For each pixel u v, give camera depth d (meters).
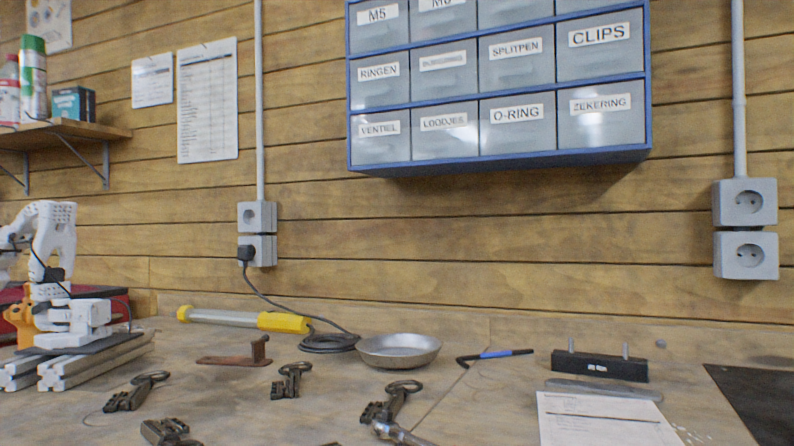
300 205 1.141
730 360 0.765
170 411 0.612
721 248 0.740
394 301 1.038
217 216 1.251
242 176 1.215
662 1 0.825
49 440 0.532
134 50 1.382
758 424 0.539
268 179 1.180
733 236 0.733
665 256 0.823
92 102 1.331
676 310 0.816
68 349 0.760
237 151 1.222
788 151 0.754
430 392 0.668
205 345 0.961
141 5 1.371
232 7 1.233
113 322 1.298
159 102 1.328
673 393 0.649
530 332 0.895
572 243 0.886
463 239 0.973
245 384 0.715
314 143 1.124
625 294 0.848
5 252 0.887
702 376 0.719
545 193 0.906
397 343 0.877
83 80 1.479
